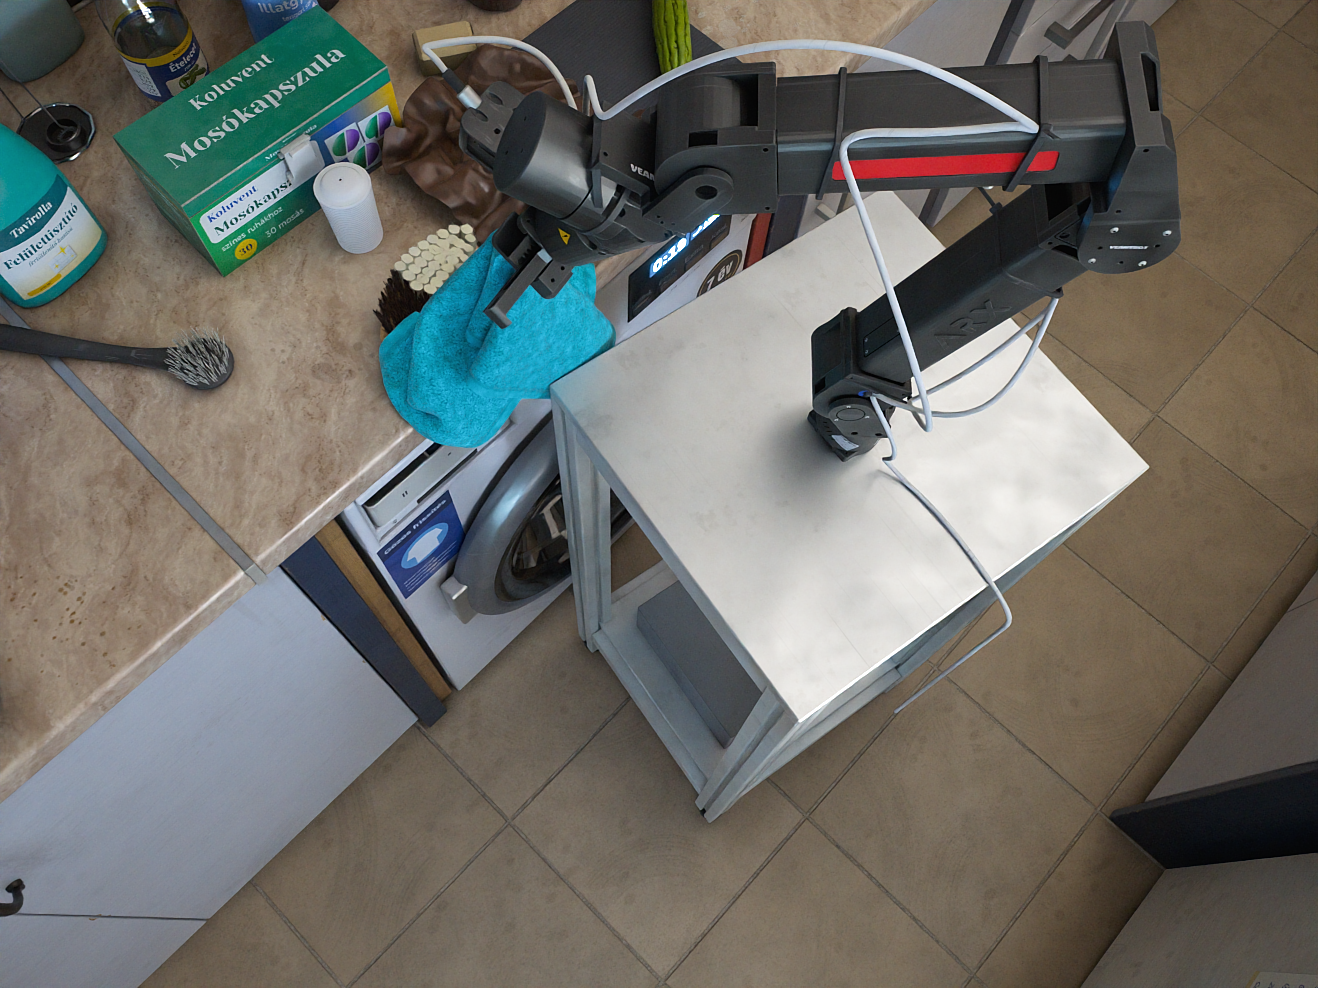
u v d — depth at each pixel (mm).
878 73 597
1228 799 1398
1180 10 2380
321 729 1339
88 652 846
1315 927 1148
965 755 1750
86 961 1269
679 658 1540
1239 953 1241
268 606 995
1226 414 2002
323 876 1650
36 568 870
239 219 941
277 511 895
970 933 1648
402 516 1110
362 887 1645
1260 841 1414
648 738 1744
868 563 914
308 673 1181
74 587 865
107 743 939
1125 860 1696
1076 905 1668
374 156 1013
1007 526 931
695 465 943
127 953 1361
